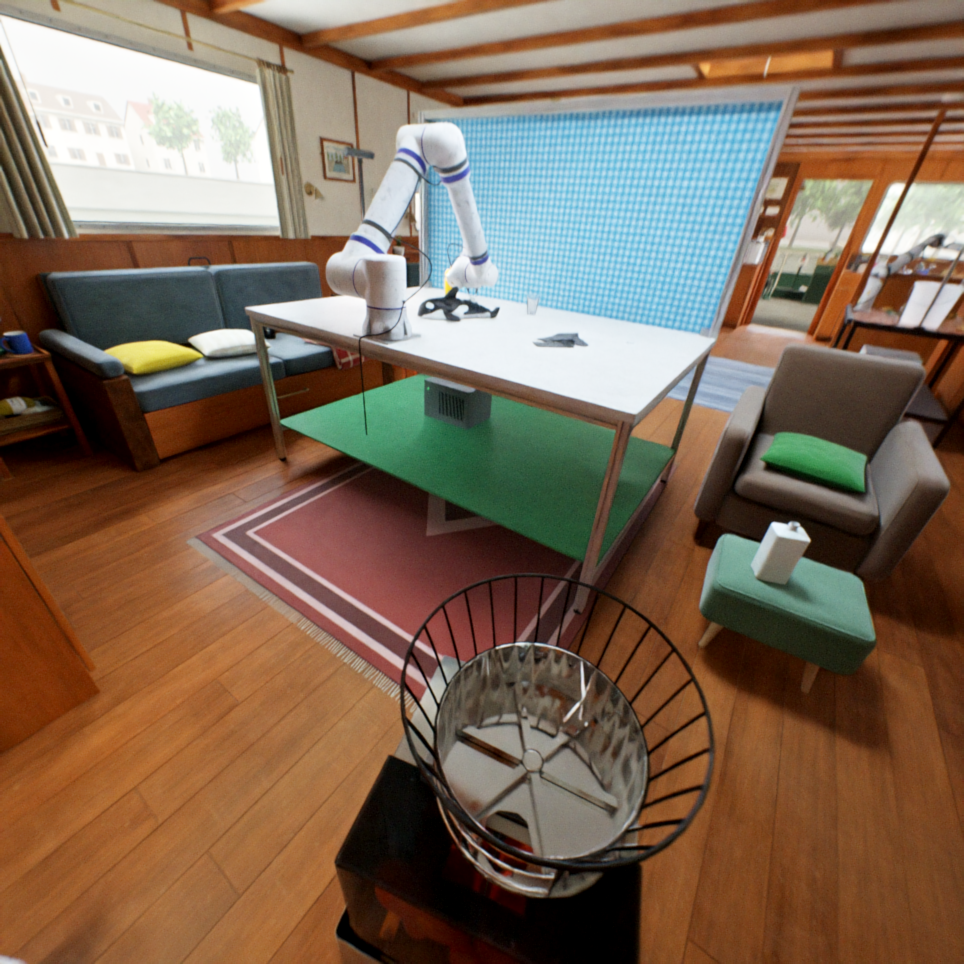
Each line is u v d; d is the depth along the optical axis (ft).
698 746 4.160
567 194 7.479
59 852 3.221
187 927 2.931
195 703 4.226
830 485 5.688
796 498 5.709
